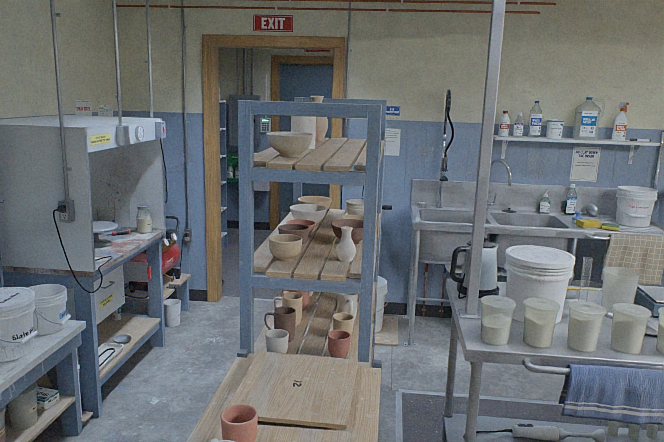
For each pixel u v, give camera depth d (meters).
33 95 3.348
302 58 6.617
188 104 4.366
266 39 4.181
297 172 1.694
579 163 4.152
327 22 4.124
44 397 2.699
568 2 3.926
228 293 4.908
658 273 3.597
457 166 4.253
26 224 2.814
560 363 1.895
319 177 1.690
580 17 3.939
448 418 2.718
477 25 4.021
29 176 2.755
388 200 4.366
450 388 2.692
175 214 4.575
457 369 3.678
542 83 4.060
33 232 2.819
